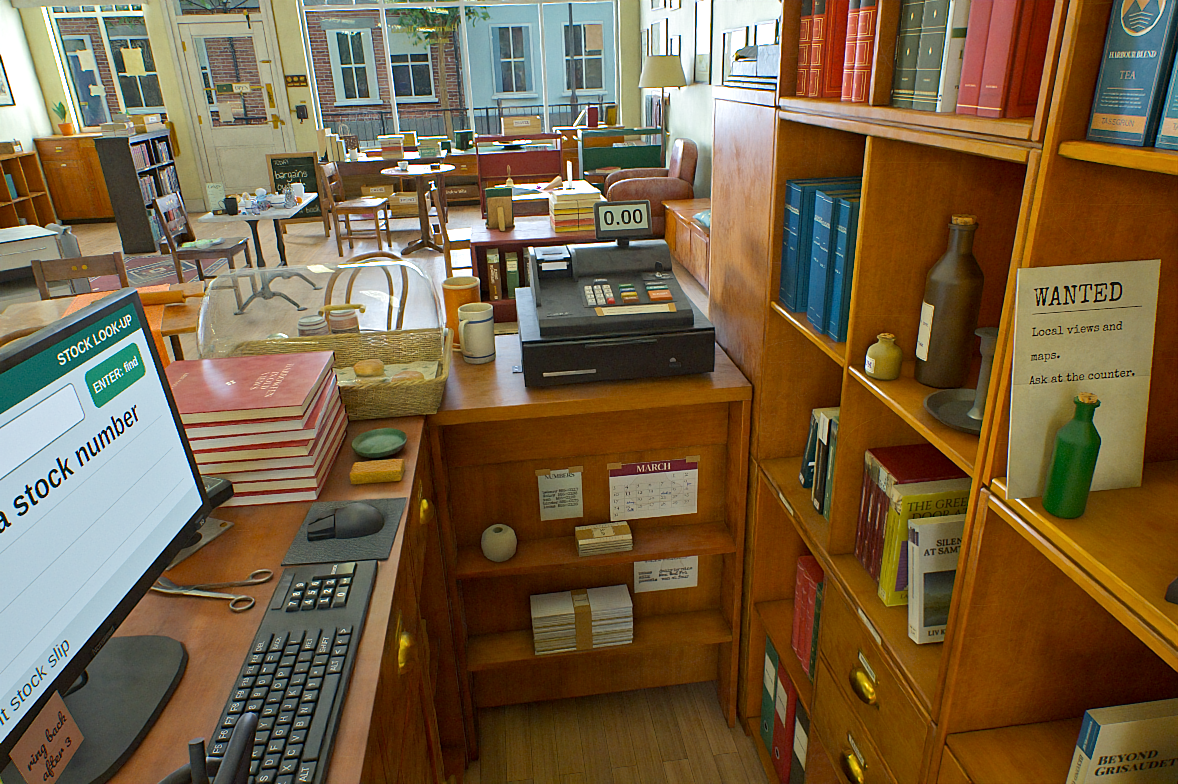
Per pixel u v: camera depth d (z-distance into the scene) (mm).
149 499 919
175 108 9424
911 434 1258
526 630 1950
